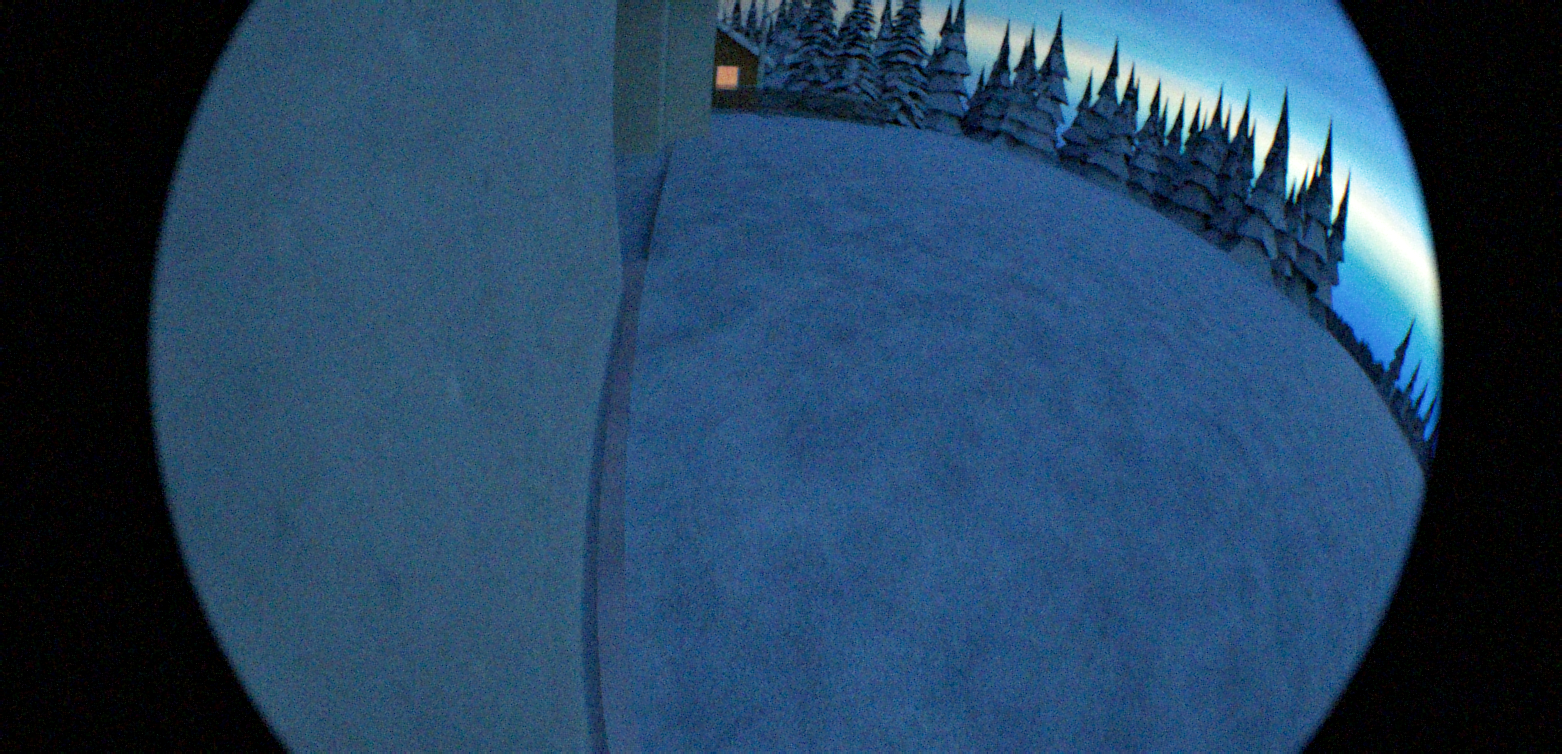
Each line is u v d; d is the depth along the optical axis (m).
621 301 1.225
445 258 0.251
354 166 0.118
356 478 0.126
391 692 0.079
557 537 0.457
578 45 0.536
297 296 0.086
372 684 0.068
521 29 0.302
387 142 0.145
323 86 0.065
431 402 0.226
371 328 0.156
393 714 0.069
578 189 0.685
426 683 0.115
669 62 4.357
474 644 0.193
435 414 0.230
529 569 0.346
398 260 0.184
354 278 0.137
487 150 0.303
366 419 0.145
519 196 0.406
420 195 0.201
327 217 0.103
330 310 0.115
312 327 0.100
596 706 0.381
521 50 0.321
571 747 0.255
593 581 0.565
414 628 0.133
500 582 0.274
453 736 0.106
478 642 0.200
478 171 0.292
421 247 0.213
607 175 0.961
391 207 0.167
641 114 3.718
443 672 0.139
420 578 0.161
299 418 0.085
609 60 0.810
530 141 0.416
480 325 0.321
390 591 0.125
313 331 0.101
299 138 0.062
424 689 0.110
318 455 0.096
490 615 0.235
